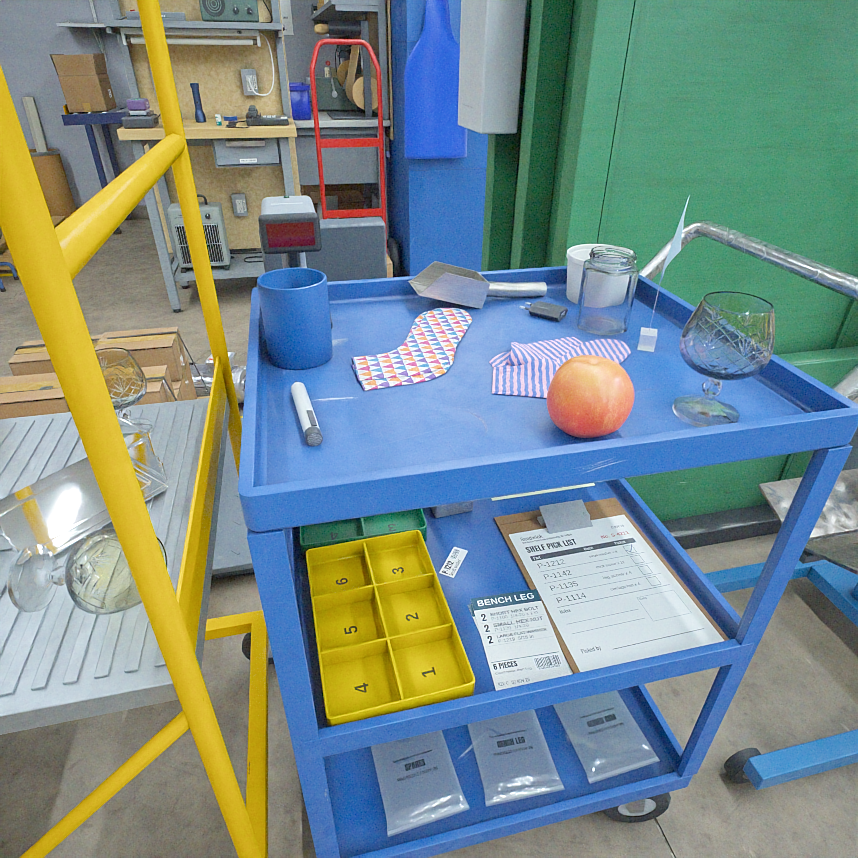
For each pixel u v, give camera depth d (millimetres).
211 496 733
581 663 762
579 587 872
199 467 689
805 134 1177
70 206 4624
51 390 1595
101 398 360
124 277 3678
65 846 1047
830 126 1180
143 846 1048
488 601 849
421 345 755
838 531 1106
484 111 1305
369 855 841
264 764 1015
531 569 901
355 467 541
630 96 1060
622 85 1039
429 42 2771
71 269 330
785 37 1068
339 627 807
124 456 387
